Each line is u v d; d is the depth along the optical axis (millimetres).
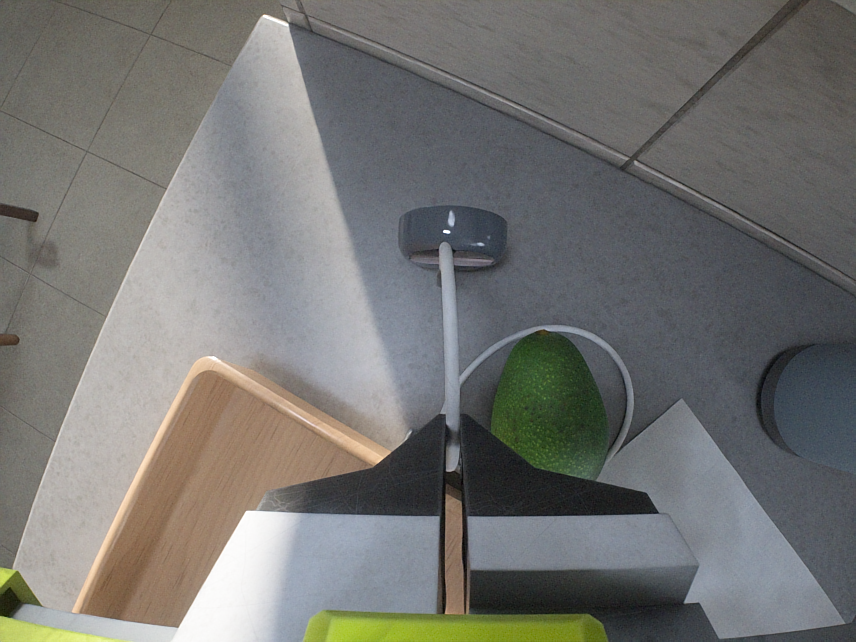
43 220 1195
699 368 266
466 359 268
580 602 64
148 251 273
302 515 72
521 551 64
